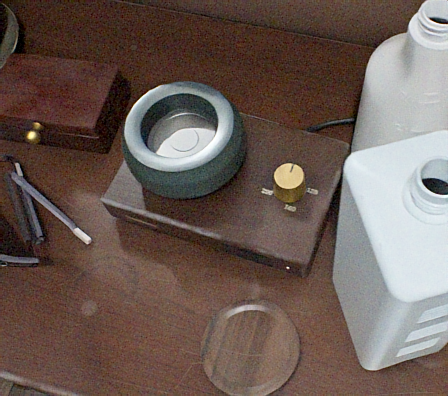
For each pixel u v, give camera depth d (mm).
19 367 431
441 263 270
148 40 584
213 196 456
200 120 455
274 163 470
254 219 446
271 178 463
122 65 569
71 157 519
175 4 609
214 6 596
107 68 513
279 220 445
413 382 421
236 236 440
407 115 381
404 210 277
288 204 452
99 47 581
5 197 501
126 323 446
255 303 445
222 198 455
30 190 478
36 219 473
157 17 599
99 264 470
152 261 470
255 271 465
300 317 446
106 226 486
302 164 469
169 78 560
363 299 343
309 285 458
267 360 426
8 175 478
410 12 534
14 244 480
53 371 430
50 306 454
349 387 421
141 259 471
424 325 325
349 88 550
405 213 276
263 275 463
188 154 440
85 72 511
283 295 455
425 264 269
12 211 494
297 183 437
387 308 290
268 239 438
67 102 496
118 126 531
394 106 381
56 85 505
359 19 559
